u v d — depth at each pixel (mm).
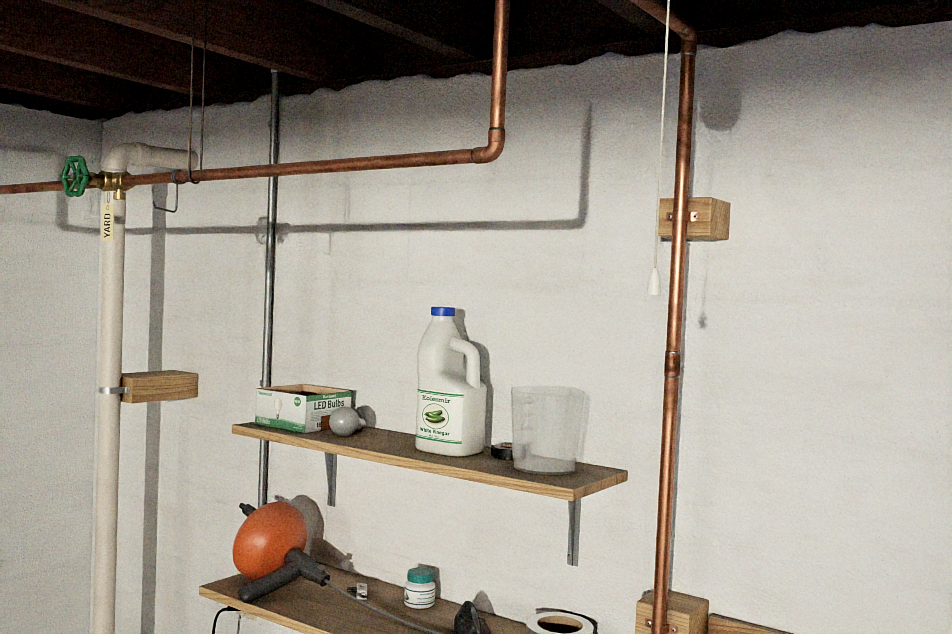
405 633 1577
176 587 2248
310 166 1081
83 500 2434
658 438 1495
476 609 1708
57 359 2348
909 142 1270
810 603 1354
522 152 1644
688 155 1350
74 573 2425
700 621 1414
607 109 1544
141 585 2334
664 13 1248
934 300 1254
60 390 2360
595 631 1566
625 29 1652
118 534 2389
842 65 1321
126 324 2360
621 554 1535
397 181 1818
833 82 1329
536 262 1629
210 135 2155
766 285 1389
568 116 1588
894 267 1283
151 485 2303
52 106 2317
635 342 1517
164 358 2268
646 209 1503
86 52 1912
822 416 1342
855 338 1314
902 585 1281
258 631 2072
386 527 1844
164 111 2271
